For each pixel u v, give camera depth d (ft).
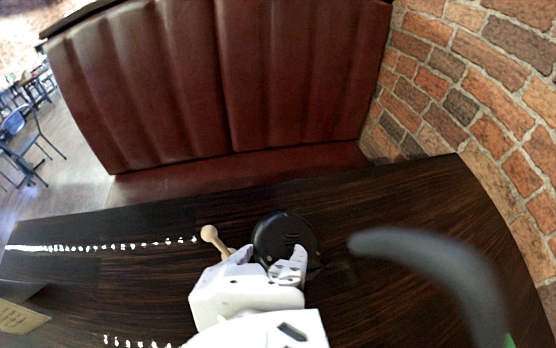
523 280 0.476
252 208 0.835
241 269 0.334
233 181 2.135
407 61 1.508
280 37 1.438
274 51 1.536
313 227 0.788
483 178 0.982
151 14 1.000
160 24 1.102
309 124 2.256
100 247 0.636
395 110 1.892
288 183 0.932
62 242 0.598
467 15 0.684
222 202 0.846
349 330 0.521
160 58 1.302
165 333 0.474
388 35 1.616
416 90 1.520
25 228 0.565
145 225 0.740
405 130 1.810
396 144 1.996
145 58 1.240
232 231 0.760
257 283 0.291
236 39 1.367
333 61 1.694
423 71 1.360
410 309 0.546
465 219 0.804
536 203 0.521
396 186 0.947
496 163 0.850
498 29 0.507
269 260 0.559
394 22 1.453
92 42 0.926
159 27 1.115
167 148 1.982
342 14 1.339
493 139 0.849
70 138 4.942
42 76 8.897
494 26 0.524
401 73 1.644
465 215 0.822
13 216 2.488
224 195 0.871
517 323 0.332
